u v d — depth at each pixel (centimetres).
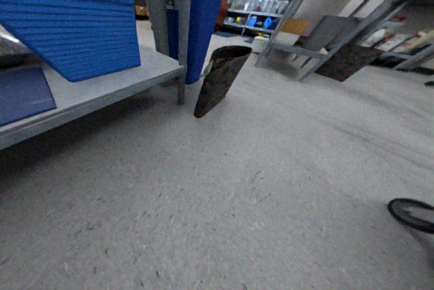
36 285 21.6
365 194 39.7
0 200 29.5
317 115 72.0
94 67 31.1
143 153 42.6
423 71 190.7
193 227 29.5
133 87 33.3
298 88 99.0
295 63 159.4
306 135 58.0
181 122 56.0
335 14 121.5
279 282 24.6
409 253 29.9
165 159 41.7
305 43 102.3
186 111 62.3
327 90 102.1
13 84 26.4
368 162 49.7
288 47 105.9
